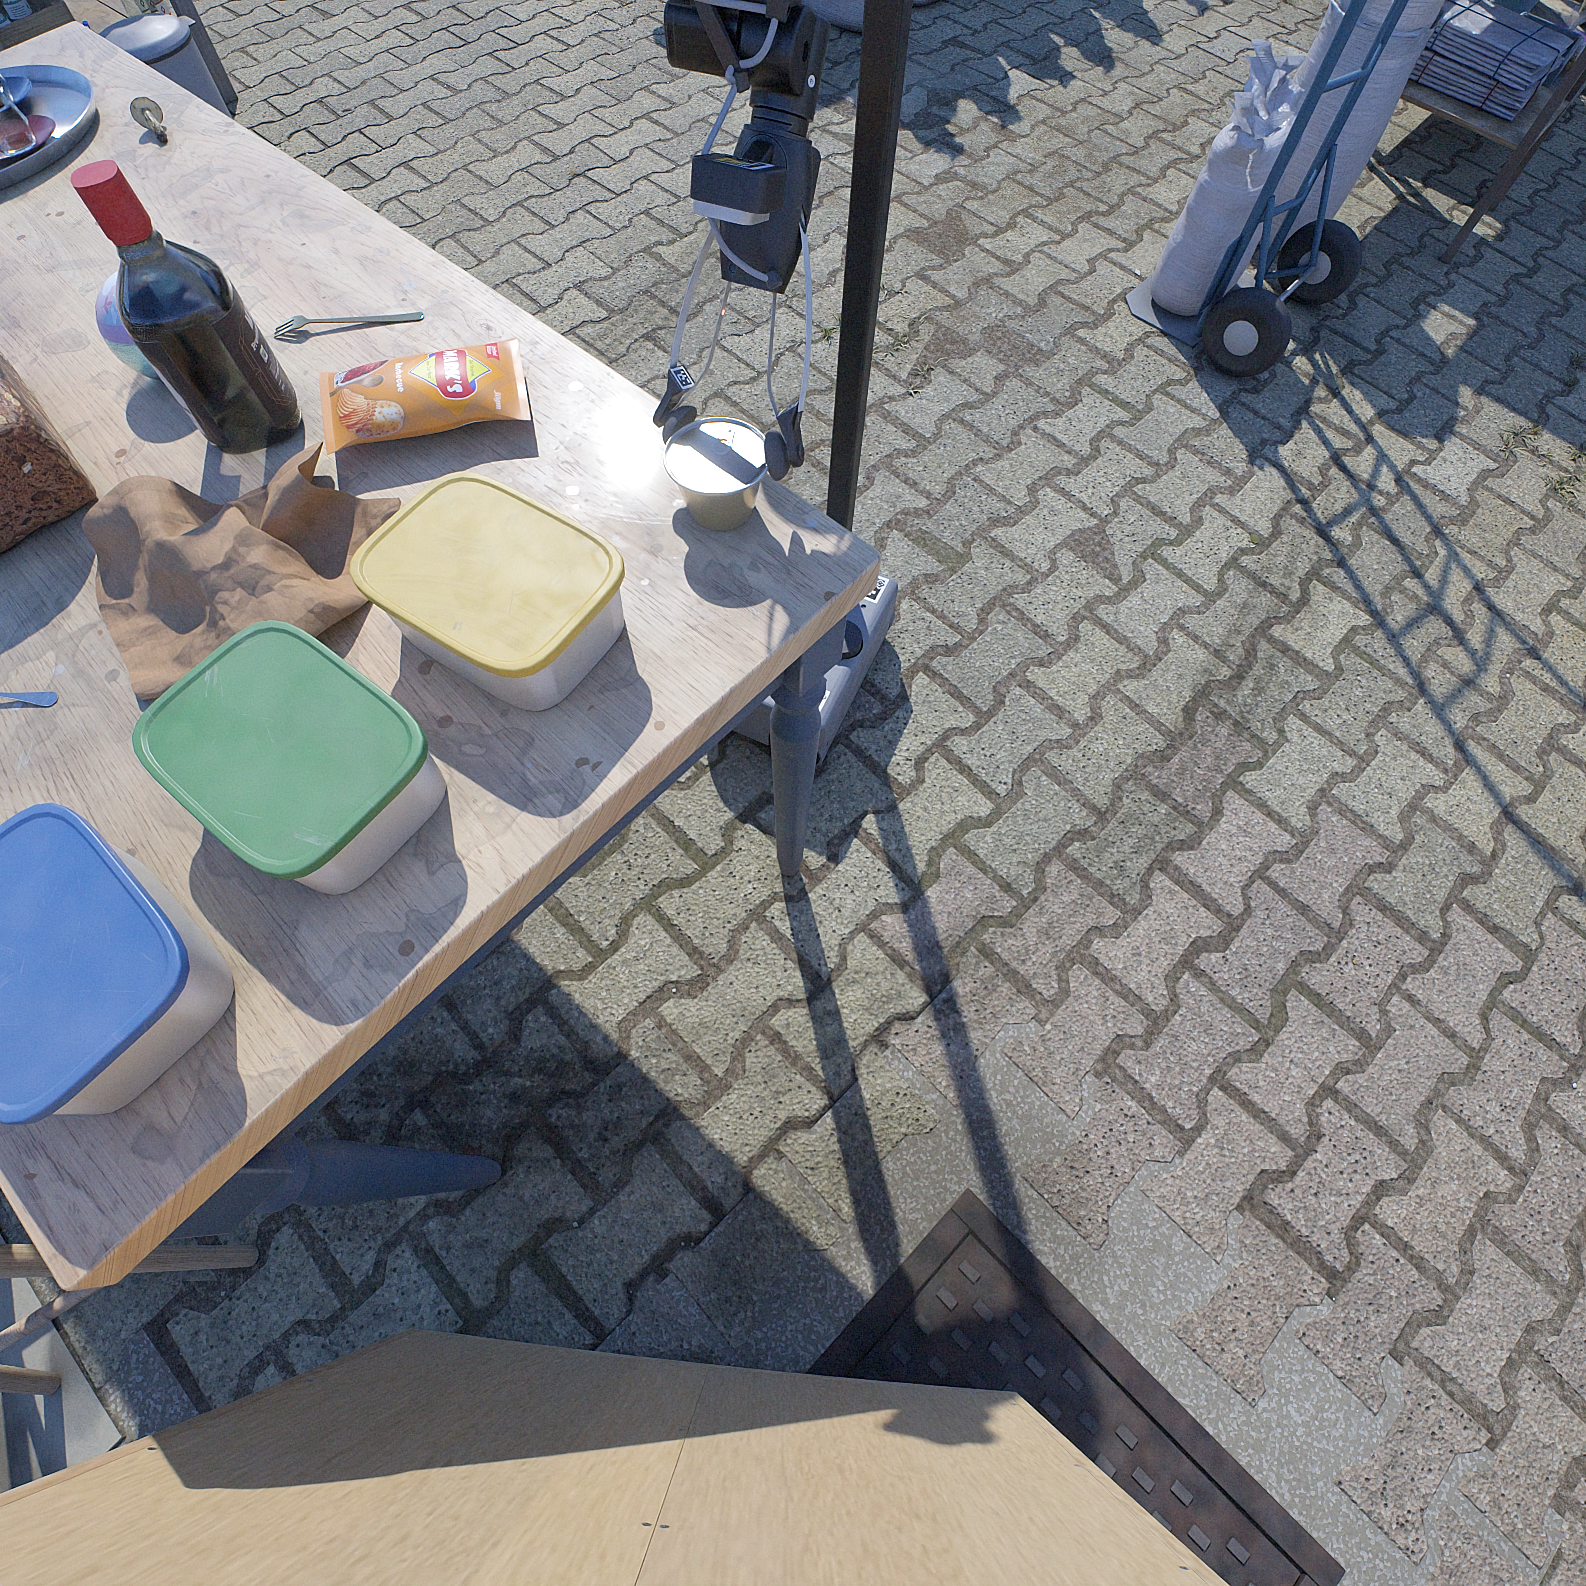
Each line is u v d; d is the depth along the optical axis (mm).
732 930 1334
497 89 2467
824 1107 1221
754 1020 1271
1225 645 1594
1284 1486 1022
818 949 1321
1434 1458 1033
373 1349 888
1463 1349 1089
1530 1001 1304
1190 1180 1183
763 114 524
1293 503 1770
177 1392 1041
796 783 1018
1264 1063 1258
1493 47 1876
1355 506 1769
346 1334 1076
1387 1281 1127
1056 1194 1173
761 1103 1219
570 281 2039
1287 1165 1194
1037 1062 1252
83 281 830
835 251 2116
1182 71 2627
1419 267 2179
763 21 477
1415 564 1703
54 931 462
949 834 1415
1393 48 1714
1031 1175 1183
